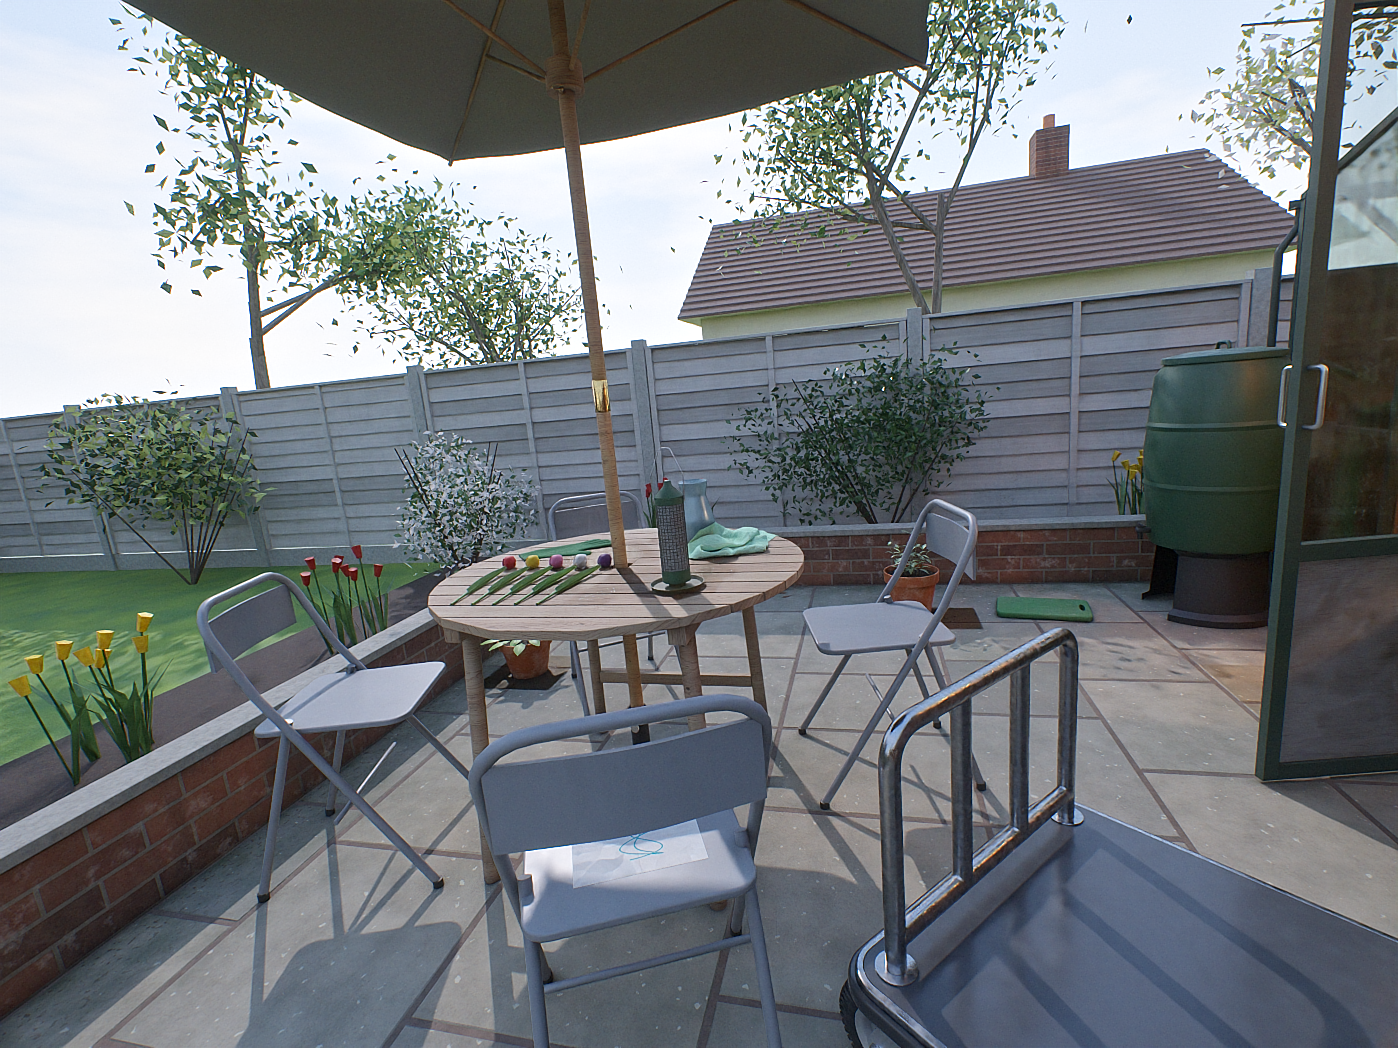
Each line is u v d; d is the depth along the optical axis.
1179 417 2.720
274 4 1.529
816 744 2.159
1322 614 1.678
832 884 1.553
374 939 1.511
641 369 4.592
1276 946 0.968
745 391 4.493
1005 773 1.916
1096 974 0.950
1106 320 3.885
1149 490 2.922
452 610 1.529
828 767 2.024
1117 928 1.023
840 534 3.733
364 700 1.720
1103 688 2.354
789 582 1.550
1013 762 1.141
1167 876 1.116
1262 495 2.623
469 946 1.467
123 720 2.046
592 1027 1.251
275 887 1.714
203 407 5.651
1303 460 1.588
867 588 3.711
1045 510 4.193
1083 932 1.022
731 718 2.381
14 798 1.884
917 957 1.004
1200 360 2.650
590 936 1.465
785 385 4.421
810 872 1.597
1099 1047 0.849
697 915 1.496
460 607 1.547
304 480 5.559
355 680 1.859
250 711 2.004
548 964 1.401
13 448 6.303
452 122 2.306
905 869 1.579
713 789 0.862
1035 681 2.451
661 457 4.721
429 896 1.631
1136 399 3.934
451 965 1.421
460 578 1.821
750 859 1.012
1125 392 3.944
